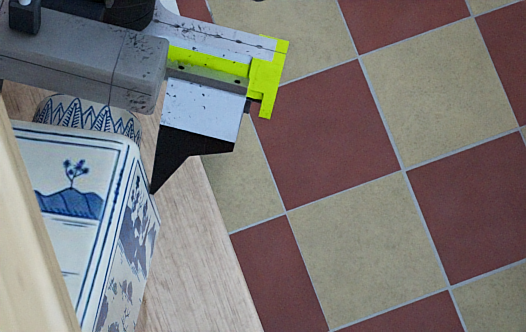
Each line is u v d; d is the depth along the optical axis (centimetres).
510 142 176.5
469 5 180.1
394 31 179.2
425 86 177.8
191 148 71.3
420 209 174.7
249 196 174.8
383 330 171.6
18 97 88.5
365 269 173.1
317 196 174.9
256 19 179.4
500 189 175.2
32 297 15.9
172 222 87.0
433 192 175.1
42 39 60.0
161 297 86.0
